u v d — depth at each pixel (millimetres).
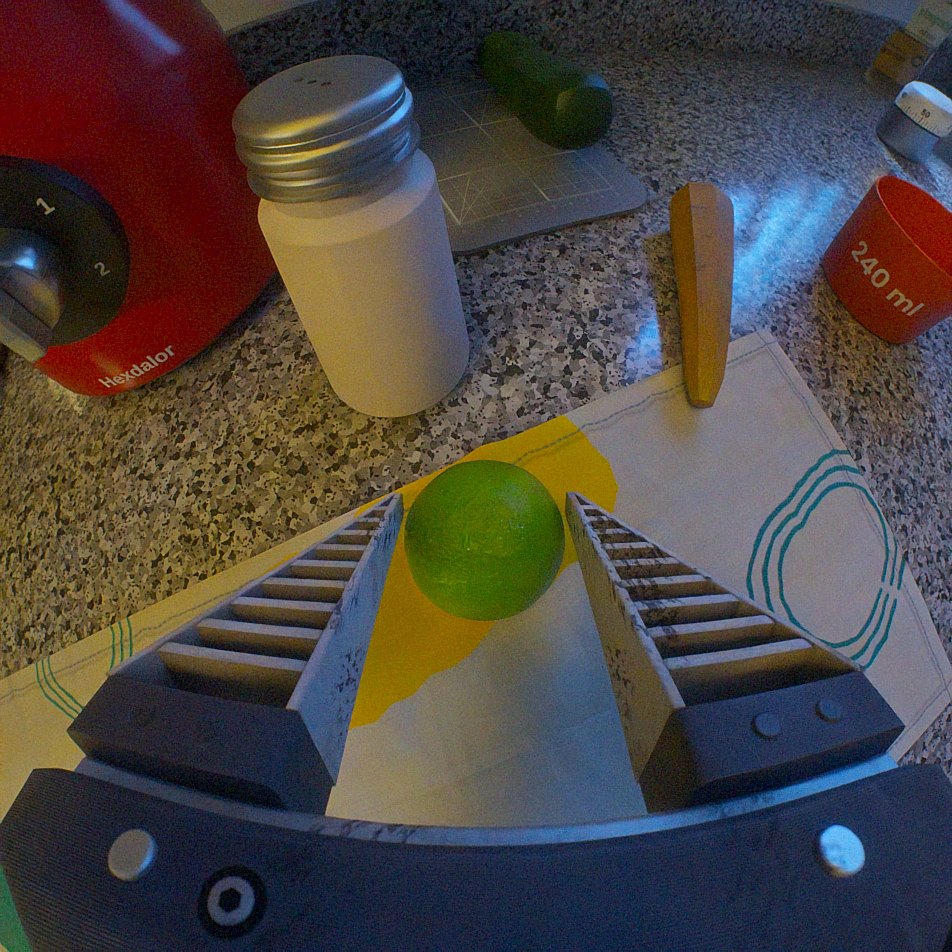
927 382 167
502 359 165
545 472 150
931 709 117
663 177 205
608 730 124
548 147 206
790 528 143
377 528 112
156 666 61
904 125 224
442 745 123
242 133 58
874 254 146
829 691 50
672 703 53
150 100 80
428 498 125
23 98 55
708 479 149
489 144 207
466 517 117
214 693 65
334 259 83
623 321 171
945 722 116
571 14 228
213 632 69
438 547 116
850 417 159
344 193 70
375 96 59
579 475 149
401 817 115
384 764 120
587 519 116
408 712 126
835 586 136
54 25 51
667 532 143
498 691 128
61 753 113
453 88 232
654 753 56
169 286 125
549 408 158
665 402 159
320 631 70
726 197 161
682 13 241
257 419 158
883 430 157
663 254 184
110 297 108
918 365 170
